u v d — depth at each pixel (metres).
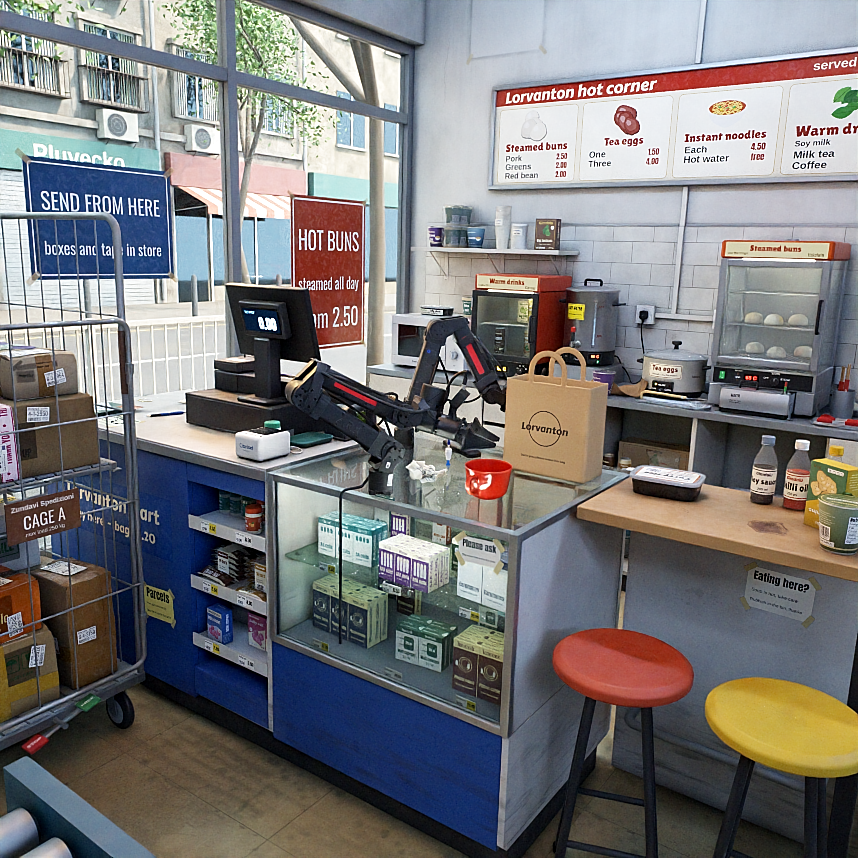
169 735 2.489
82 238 2.981
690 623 2.188
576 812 2.198
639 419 3.926
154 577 2.557
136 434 2.500
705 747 2.080
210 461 2.281
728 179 3.502
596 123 3.813
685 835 2.125
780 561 1.663
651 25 3.616
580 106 3.845
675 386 3.447
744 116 3.439
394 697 2.033
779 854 2.069
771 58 3.333
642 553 2.236
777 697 1.632
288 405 2.482
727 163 3.507
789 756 1.449
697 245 3.646
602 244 3.903
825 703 1.616
